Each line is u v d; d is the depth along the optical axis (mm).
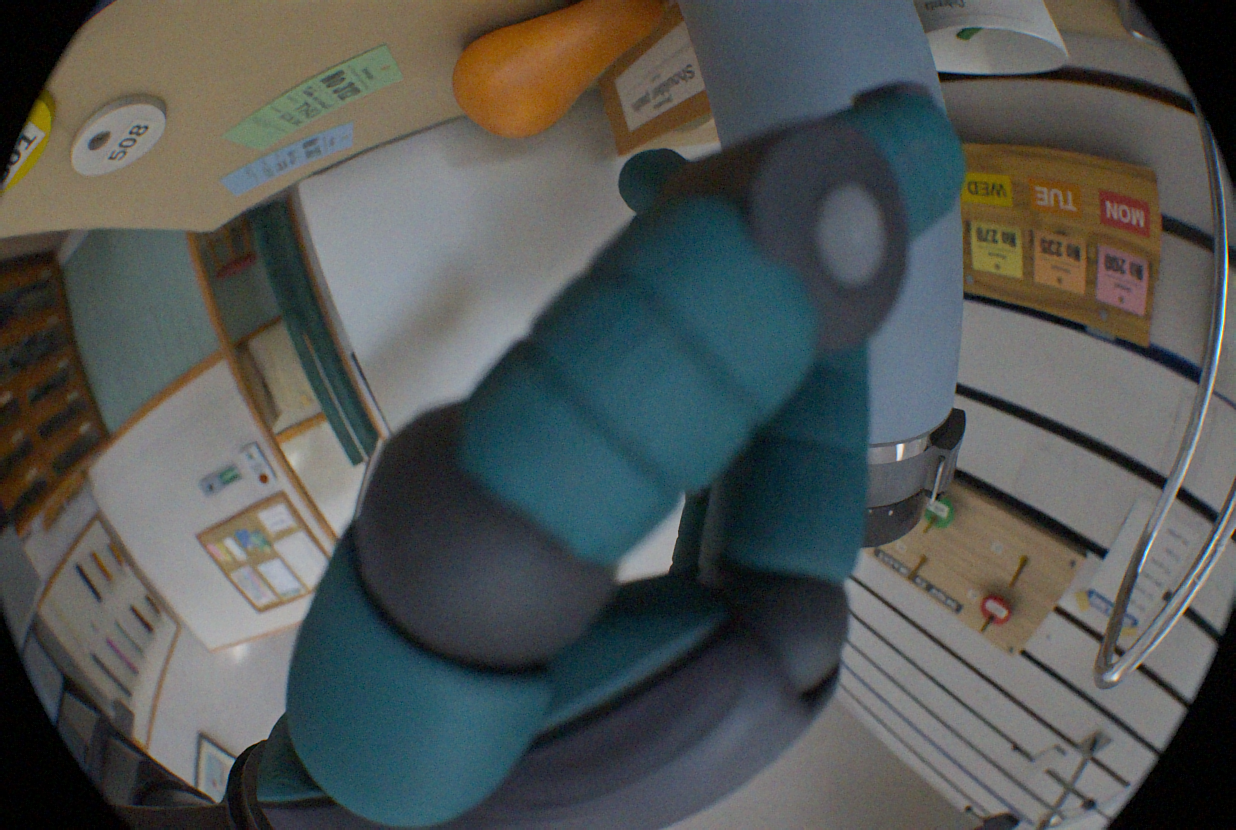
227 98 83
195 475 1004
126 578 727
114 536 752
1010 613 258
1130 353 124
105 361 663
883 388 102
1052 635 212
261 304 2041
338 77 128
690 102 200
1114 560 143
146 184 82
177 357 876
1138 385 120
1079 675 154
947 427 114
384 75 151
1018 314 228
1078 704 137
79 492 557
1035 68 74
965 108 188
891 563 464
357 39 105
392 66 145
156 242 706
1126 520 134
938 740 400
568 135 334
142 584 830
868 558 529
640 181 66
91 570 493
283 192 1877
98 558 560
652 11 137
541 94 159
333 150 217
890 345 95
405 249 310
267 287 2030
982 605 300
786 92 77
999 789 218
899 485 116
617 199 374
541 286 372
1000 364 262
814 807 817
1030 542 245
